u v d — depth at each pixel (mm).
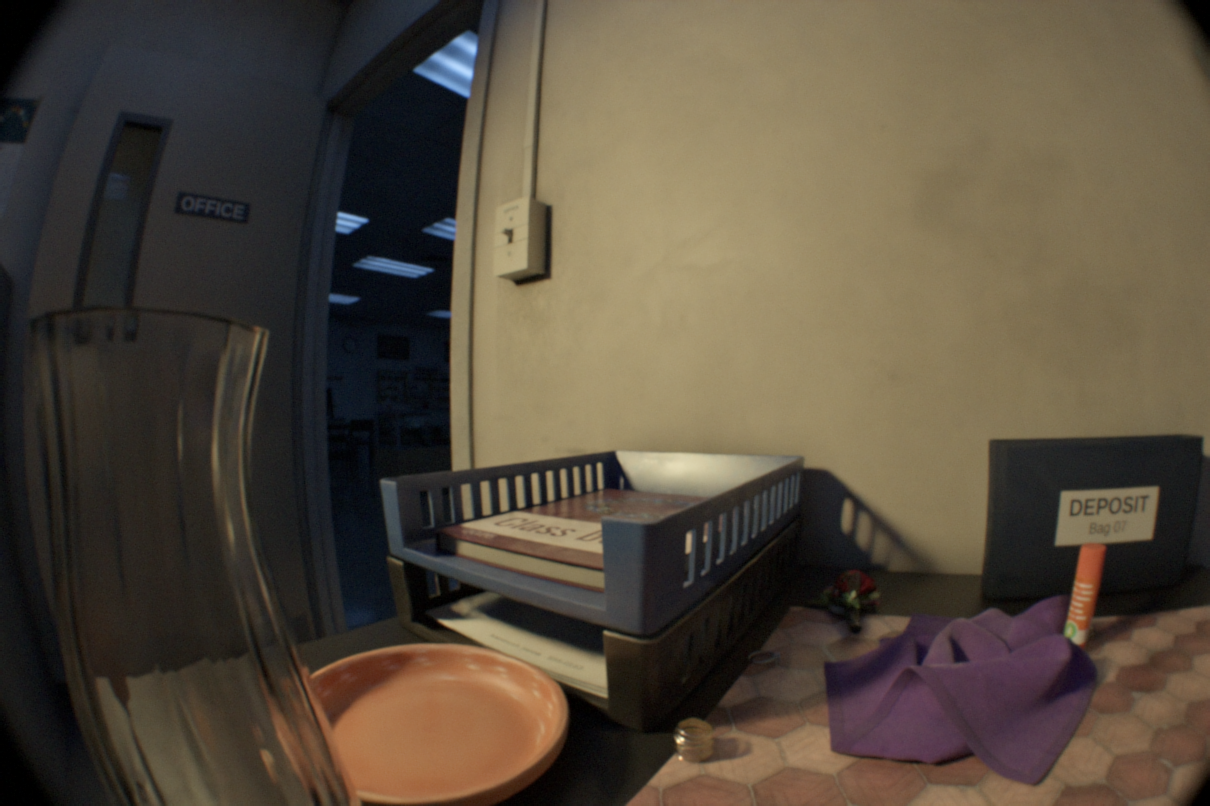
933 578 434
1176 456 245
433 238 5597
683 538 263
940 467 462
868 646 317
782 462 533
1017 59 361
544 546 345
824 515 535
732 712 256
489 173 843
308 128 1301
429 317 10574
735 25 571
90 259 831
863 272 506
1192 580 228
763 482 385
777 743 220
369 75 1270
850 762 191
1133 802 75
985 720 177
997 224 413
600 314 705
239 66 1143
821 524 536
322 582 1427
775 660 316
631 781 199
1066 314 375
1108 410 347
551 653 329
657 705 243
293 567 1311
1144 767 89
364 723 216
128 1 635
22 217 572
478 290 851
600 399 706
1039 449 327
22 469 641
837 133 510
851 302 515
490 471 476
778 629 369
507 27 838
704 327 617
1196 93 197
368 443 7609
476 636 346
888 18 449
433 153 3544
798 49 525
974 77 401
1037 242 388
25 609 539
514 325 800
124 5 628
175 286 994
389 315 10043
